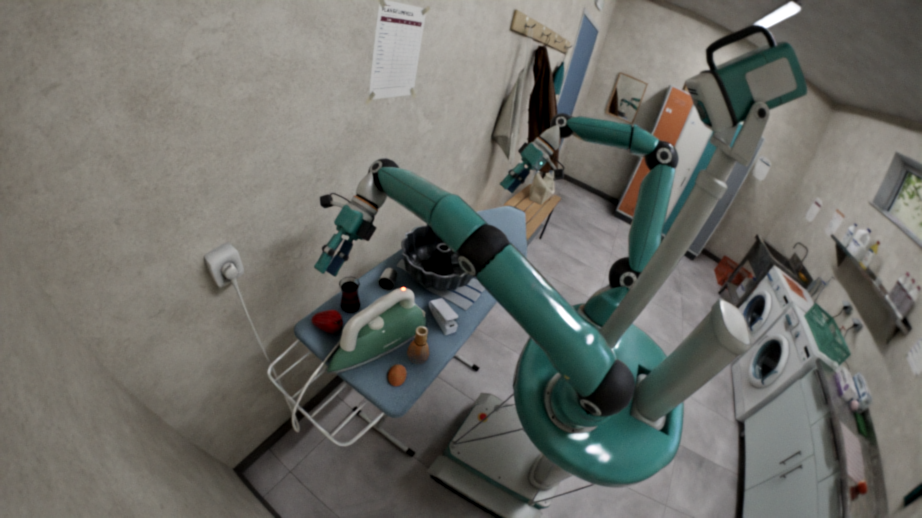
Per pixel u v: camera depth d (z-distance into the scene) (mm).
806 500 593
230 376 839
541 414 618
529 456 1202
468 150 1536
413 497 1175
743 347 426
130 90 305
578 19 1921
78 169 277
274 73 543
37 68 127
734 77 279
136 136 357
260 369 962
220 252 625
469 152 1557
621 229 3515
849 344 1040
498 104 1552
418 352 731
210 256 608
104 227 364
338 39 622
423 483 1233
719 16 1892
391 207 1219
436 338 825
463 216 516
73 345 312
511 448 1223
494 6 1034
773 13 1062
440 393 1613
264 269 805
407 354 771
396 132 1009
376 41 717
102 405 314
